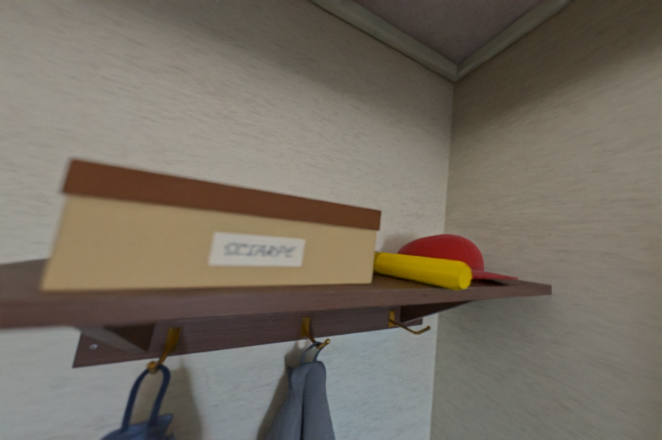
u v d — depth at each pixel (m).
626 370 0.343
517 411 0.452
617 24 0.416
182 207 0.185
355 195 0.551
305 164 0.498
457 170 0.676
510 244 0.514
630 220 0.363
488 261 0.551
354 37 0.575
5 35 0.312
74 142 0.337
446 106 0.720
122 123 0.363
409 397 0.591
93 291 0.158
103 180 0.163
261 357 0.436
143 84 0.378
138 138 0.371
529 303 0.464
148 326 0.326
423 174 0.658
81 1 0.349
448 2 0.538
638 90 0.379
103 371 0.338
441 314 0.643
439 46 0.656
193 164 0.403
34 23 0.325
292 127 0.489
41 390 0.309
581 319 0.394
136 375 0.354
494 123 0.597
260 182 0.453
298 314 0.456
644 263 0.344
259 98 0.461
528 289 0.372
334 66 0.544
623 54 0.402
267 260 0.218
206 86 0.419
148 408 0.358
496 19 0.568
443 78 0.721
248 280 0.209
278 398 0.446
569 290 0.414
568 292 0.415
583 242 0.408
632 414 0.331
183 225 0.188
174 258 0.184
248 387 0.423
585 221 0.410
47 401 0.311
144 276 0.174
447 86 0.727
